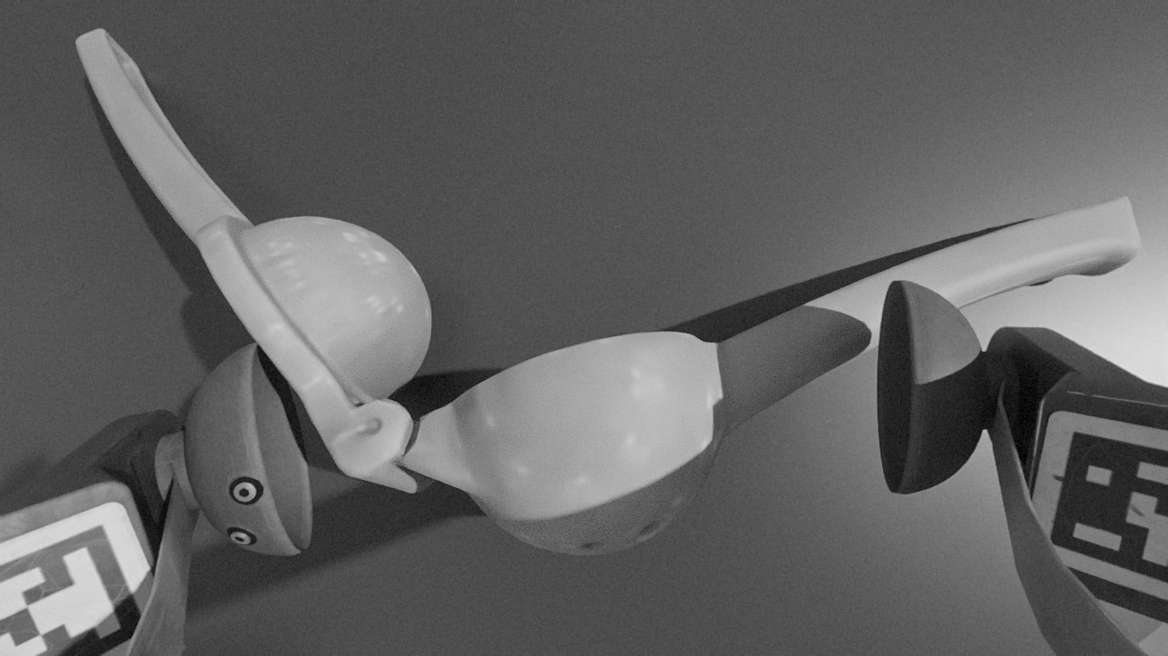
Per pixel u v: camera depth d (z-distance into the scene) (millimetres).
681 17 150
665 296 135
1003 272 107
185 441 70
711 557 122
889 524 120
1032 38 139
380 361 98
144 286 151
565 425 71
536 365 74
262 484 66
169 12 169
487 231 144
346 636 127
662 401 74
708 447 83
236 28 165
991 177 133
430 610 126
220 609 131
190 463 68
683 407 77
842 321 100
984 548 117
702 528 124
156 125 131
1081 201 130
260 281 85
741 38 147
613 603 123
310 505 95
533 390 73
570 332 136
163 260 152
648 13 152
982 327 126
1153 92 133
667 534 124
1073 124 133
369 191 149
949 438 67
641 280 137
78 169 161
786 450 125
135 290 151
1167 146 130
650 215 140
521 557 127
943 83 139
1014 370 72
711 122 143
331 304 90
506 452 73
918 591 117
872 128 138
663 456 74
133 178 158
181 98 162
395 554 130
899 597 117
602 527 76
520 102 150
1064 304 125
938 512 119
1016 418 72
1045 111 135
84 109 165
